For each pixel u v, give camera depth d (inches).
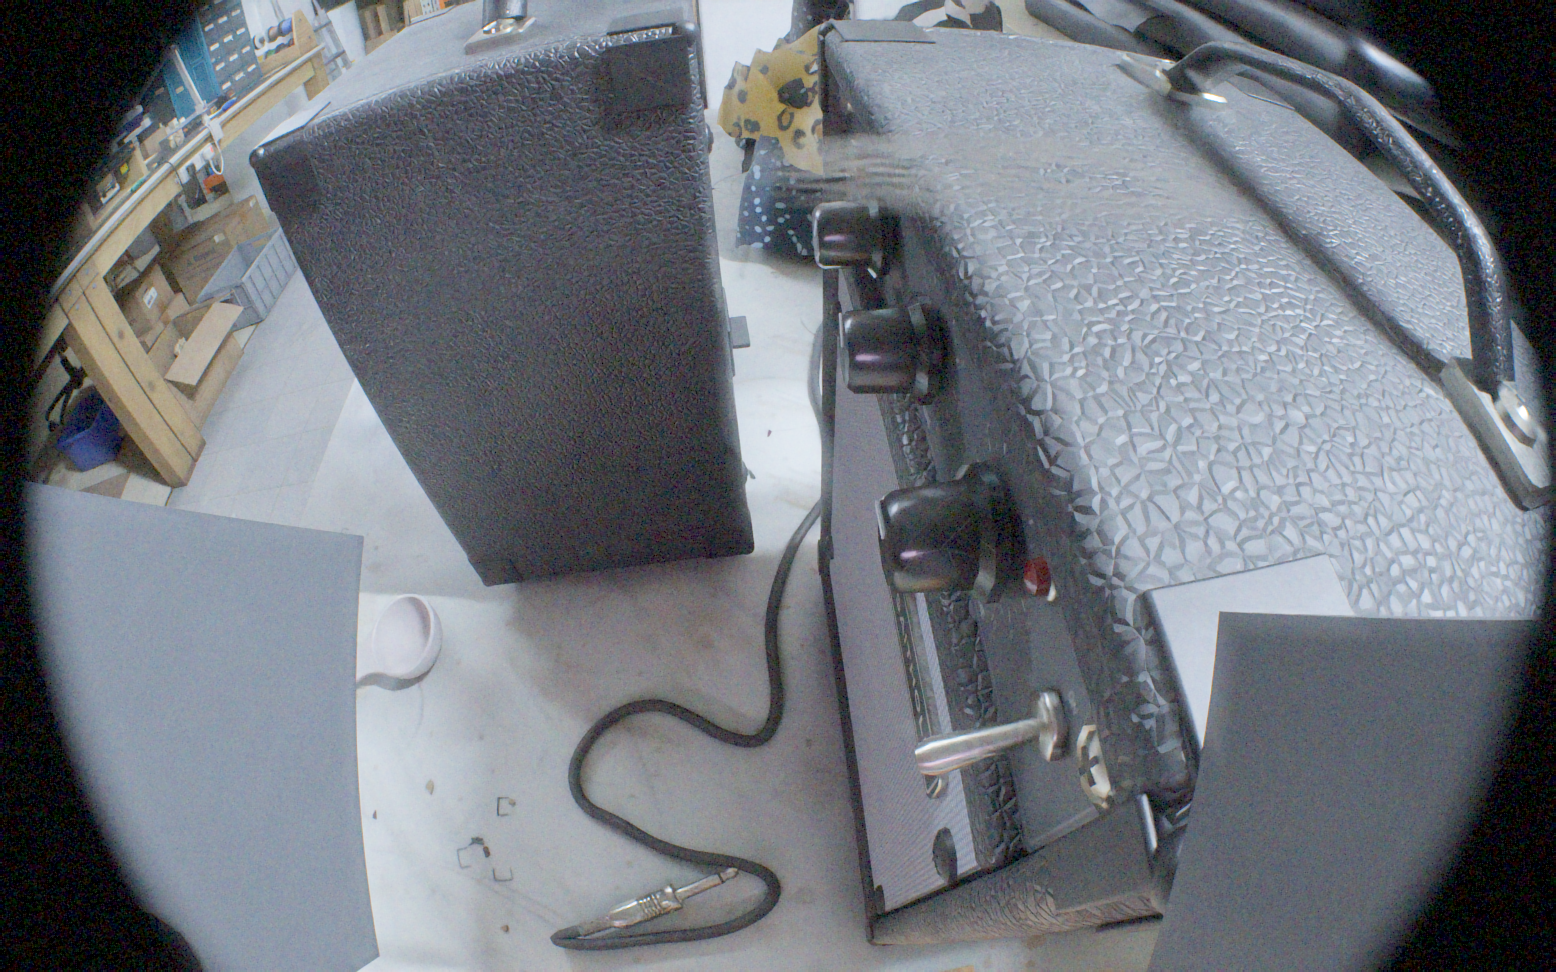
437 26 8.92
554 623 14.27
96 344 41.93
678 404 10.91
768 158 20.39
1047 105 4.43
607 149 7.31
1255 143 4.49
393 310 8.41
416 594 13.49
